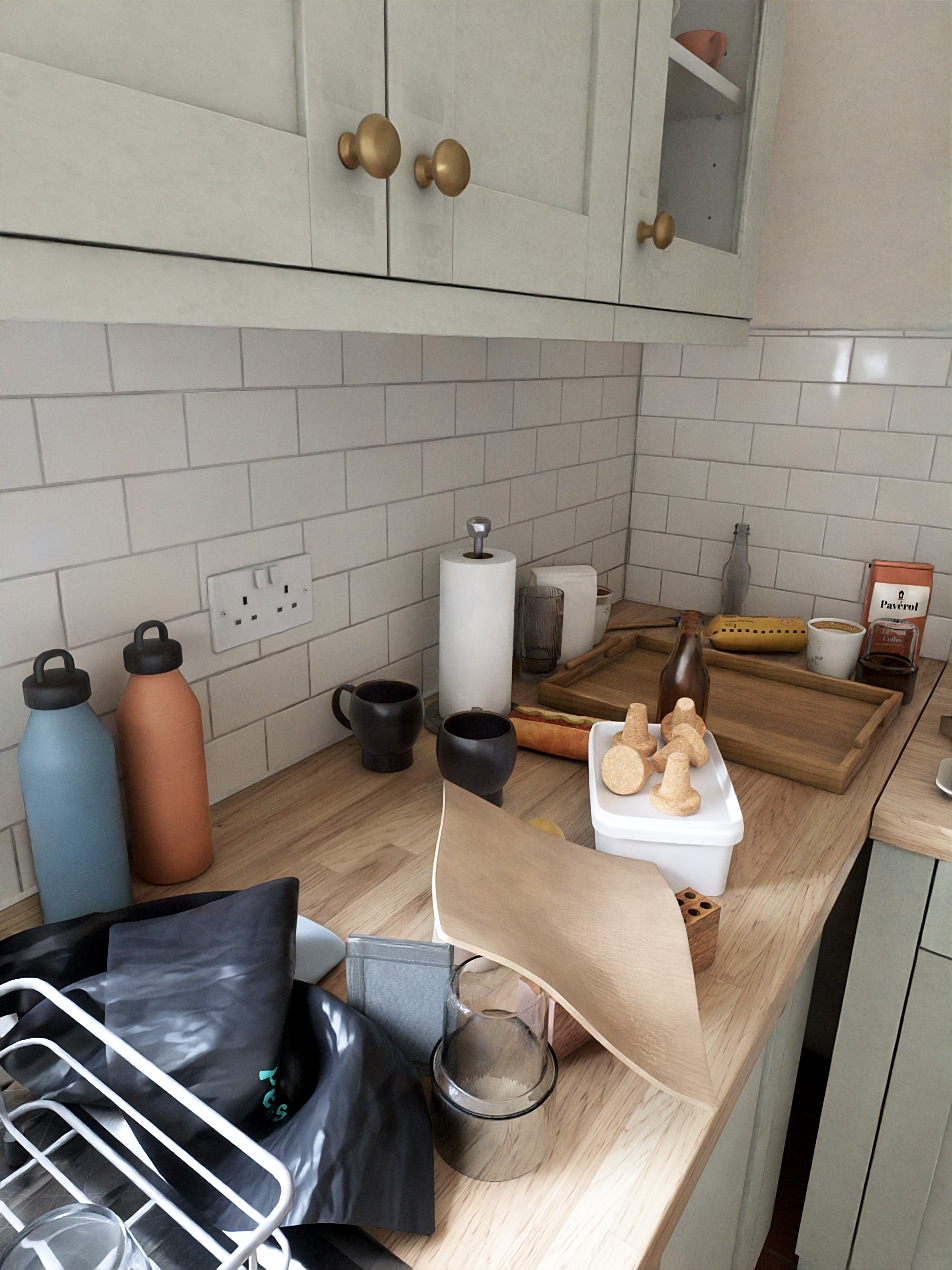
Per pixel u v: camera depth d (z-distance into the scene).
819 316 1.453
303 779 1.023
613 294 0.834
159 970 0.582
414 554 1.182
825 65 1.358
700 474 1.632
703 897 0.722
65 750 0.691
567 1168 0.544
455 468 1.221
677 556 1.700
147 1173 0.540
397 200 0.565
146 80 0.419
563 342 1.397
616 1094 0.599
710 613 1.688
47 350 0.716
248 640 0.950
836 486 1.497
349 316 0.556
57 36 0.381
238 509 0.915
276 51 0.476
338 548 1.054
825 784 1.019
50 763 0.688
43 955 0.612
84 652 0.799
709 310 1.041
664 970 0.639
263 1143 0.541
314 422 0.980
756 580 1.620
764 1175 1.124
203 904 0.665
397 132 0.511
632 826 0.794
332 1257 0.486
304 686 1.053
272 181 0.482
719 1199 0.925
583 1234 0.504
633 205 0.832
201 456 0.863
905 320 1.382
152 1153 0.505
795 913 0.797
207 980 0.577
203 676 0.920
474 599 1.087
